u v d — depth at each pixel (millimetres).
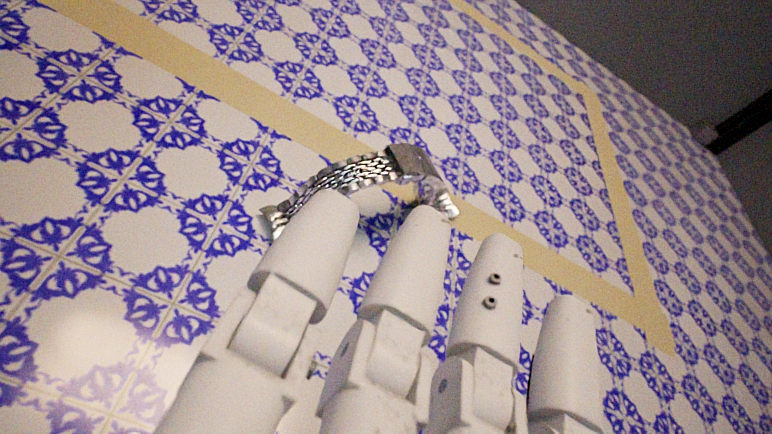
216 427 51
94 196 204
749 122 734
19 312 167
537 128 481
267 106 292
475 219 338
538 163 438
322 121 311
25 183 192
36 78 222
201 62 284
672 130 737
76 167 207
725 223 617
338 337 227
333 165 227
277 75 314
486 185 371
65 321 172
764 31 663
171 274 202
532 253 350
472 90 453
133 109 240
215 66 288
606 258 404
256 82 299
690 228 543
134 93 246
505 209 365
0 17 230
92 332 175
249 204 244
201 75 278
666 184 585
